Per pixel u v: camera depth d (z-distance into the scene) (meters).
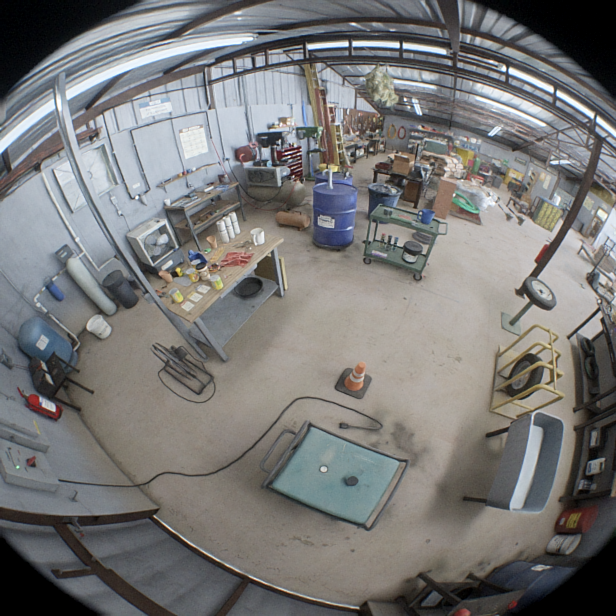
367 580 0.833
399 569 0.877
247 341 2.411
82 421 1.662
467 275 3.044
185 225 3.232
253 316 2.624
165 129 2.155
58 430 1.106
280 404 1.977
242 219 4.192
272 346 2.368
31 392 1.123
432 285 2.897
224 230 2.020
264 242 2.107
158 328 2.542
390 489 1.438
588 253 3.410
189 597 0.356
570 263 3.571
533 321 2.449
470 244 3.626
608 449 0.739
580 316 2.458
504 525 0.929
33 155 0.762
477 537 0.935
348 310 2.647
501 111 3.416
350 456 1.199
